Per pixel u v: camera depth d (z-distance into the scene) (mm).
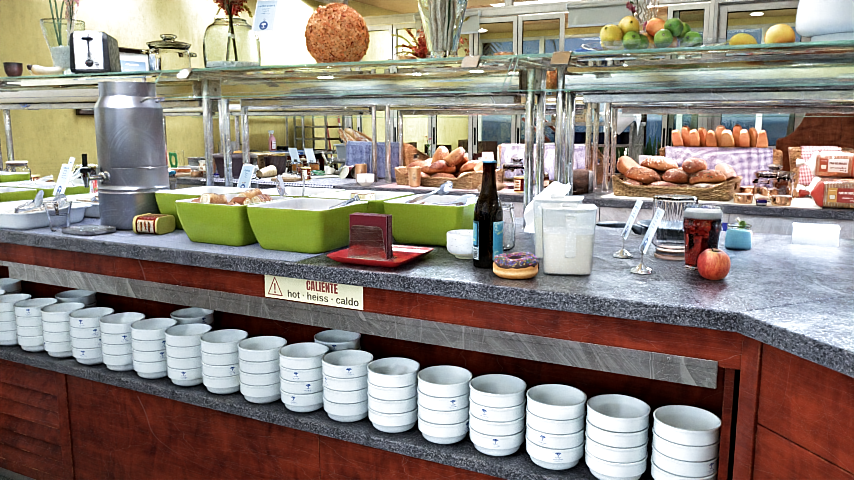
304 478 1892
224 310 1930
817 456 1192
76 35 2889
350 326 1748
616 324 1448
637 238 2134
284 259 1799
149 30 6871
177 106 2978
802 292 1460
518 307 1540
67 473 2351
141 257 2006
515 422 1600
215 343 1946
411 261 1767
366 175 4157
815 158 3385
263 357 1888
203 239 2028
